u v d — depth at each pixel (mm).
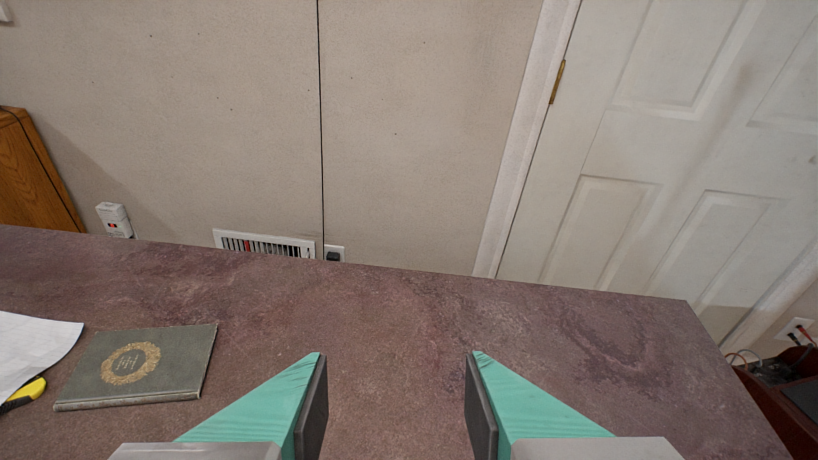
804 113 966
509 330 754
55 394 585
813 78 919
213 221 1331
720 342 1457
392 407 614
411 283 831
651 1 866
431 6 899
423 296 805
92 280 764
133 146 1188
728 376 713
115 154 1210
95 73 1065
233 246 1387
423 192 1189
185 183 1250
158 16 965
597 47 920
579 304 824
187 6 946
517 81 977
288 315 737
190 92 1071
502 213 1193
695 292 1328
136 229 1384
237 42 984
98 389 581
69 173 1268
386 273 849
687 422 636
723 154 1041
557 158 1090
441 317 765
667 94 969
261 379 632
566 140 1058
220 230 1339
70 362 627
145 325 694
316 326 723
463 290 828
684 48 907
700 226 1177
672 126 1011
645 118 1005
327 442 564
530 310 799
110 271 786
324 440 566
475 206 1201
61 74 1075
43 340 653
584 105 1000
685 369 717
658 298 859
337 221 1283
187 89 1067
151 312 717
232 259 843
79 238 854
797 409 959
